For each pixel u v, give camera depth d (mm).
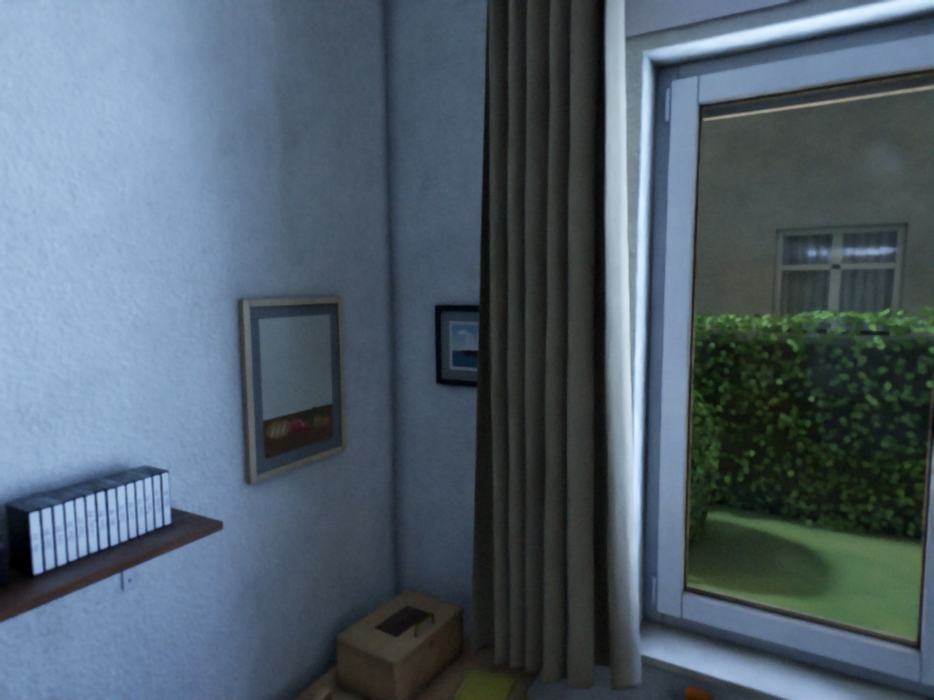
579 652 1536
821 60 1408
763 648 1612
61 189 1100
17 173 1042
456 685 1648
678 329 1617
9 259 1037
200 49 1323
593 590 1535
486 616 1718
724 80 1509
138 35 1207
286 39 1525
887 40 1365
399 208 1895
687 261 1590
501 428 1586
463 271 1802
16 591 959
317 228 1644
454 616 1734
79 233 1128
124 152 1192
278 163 1519
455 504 1896
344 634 1644
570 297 1438
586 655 1540
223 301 1399
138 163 1216
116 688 1234
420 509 1965
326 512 1728
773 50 1472
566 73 1429
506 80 1521
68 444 1130
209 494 1393
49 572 1018
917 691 1455
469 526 1878
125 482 1125
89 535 1075
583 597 1523
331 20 1656
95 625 1191
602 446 1566
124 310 1205
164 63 1255
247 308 1437
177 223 1293
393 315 1946
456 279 1817
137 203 1218
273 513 1559
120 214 1190
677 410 1639
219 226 1381
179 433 1320
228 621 1458
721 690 1548
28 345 1066
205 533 1189
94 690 1197
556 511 1521
